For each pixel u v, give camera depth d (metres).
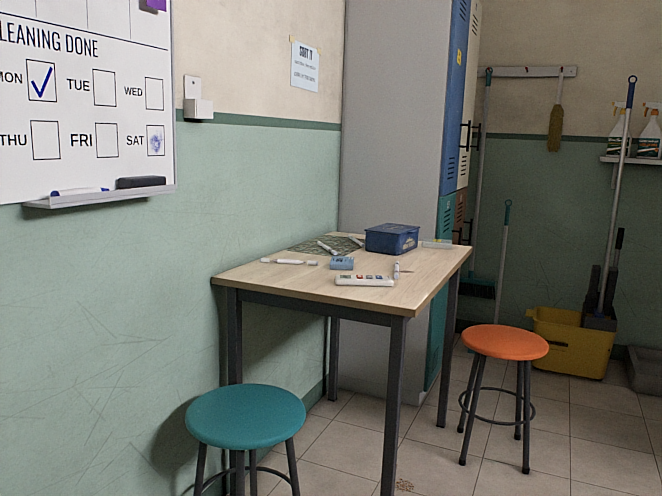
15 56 0.845
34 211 0.927
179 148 1.265
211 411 1.293
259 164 1.610
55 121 0.930
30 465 0.976
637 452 1.950
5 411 0.916
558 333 2.557
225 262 1.503
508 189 2.874
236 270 1.508
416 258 1.739
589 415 2.218
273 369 1.856
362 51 2.061
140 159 1.134
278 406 1.329
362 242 1.967
